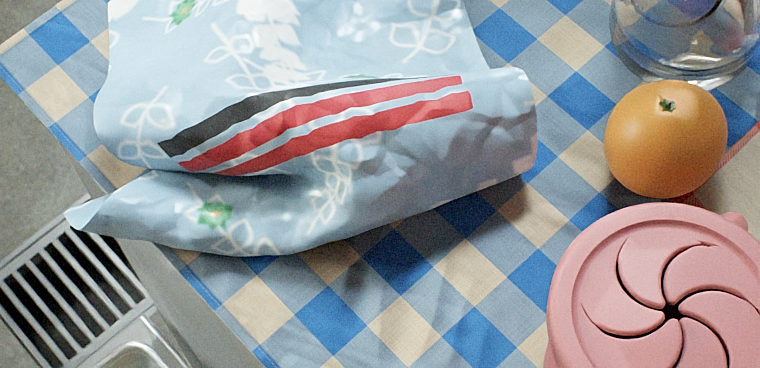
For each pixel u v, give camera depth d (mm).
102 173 542
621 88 546
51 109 560
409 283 508
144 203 507
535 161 532
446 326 498
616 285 414
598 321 408
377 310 504
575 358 401
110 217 505
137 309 1380
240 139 498
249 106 496
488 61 557
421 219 522
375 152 486
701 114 481
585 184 525
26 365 1355
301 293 509
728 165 520
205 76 514
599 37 560
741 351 401
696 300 410
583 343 405
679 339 400
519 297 502
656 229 423
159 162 518
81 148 549
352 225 494
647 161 484
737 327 405
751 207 510
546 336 494
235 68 512
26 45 577
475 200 524
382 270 512
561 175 528
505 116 496
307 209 508
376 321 501
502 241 515
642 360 400
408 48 557
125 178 540
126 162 526
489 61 557
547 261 509
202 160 509
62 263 1520
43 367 1466
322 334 500
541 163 531
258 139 496
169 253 522
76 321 1378
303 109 491
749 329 404
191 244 508
